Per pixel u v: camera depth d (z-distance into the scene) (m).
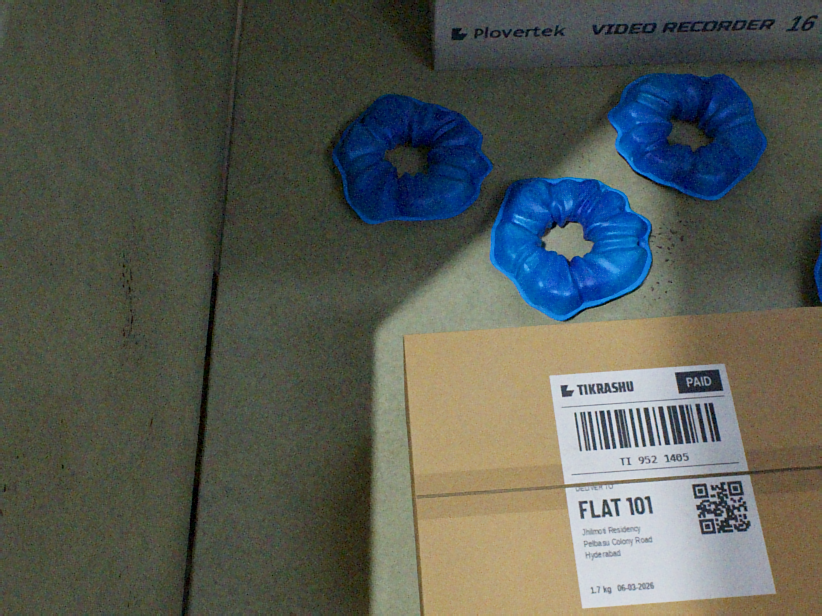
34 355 0.316
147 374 0.452
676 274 0.612
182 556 0.520
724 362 0.459
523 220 0.600
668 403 0.450
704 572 0.418
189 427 0.537
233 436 0.567
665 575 0.417
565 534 0.425
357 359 0.588
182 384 0.521
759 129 0.641
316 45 0.689
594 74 0.678
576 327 0.467
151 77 0.460
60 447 0.339
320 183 0.641
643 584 0.416
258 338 0.594
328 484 0.555
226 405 0.576
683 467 0.437
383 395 0.578
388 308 0.602
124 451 0.415
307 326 0.597
